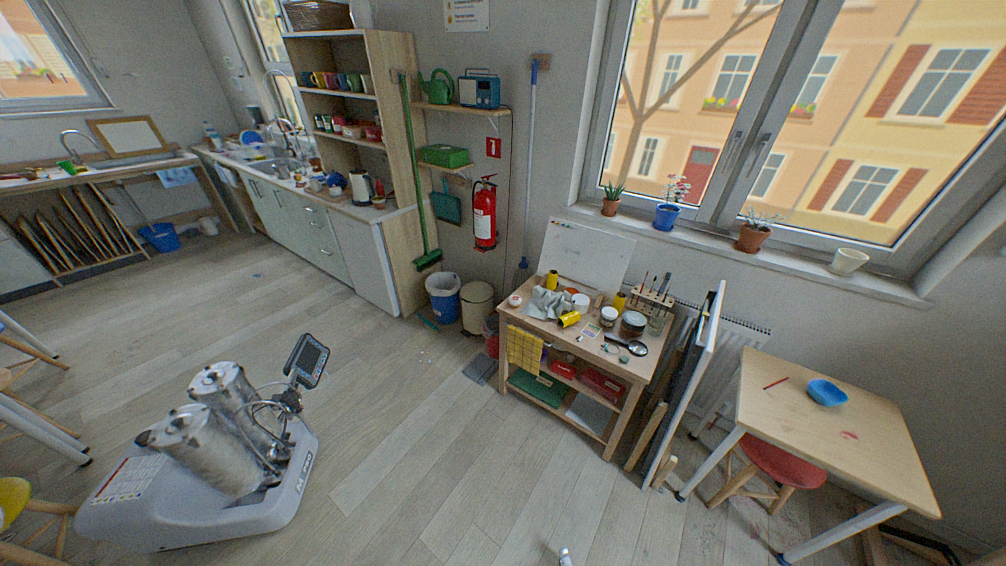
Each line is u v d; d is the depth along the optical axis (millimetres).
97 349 2214
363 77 1743
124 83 2992
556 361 1605
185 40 3208
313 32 1767
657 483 1511
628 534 1398
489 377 2073
